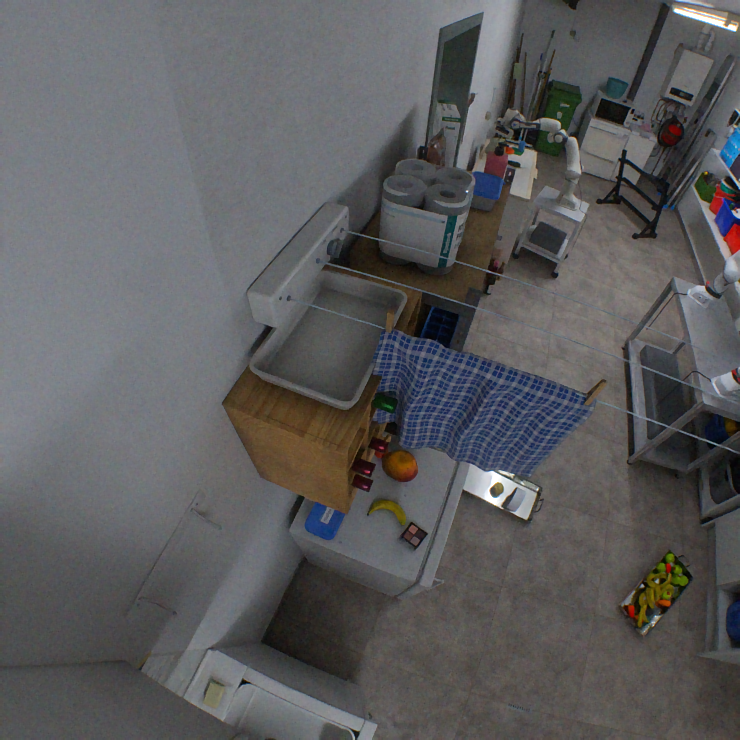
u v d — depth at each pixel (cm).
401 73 104.8
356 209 112.7
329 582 207.8
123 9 28.2
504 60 372.2
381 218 103.9
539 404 70.2
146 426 56.8
